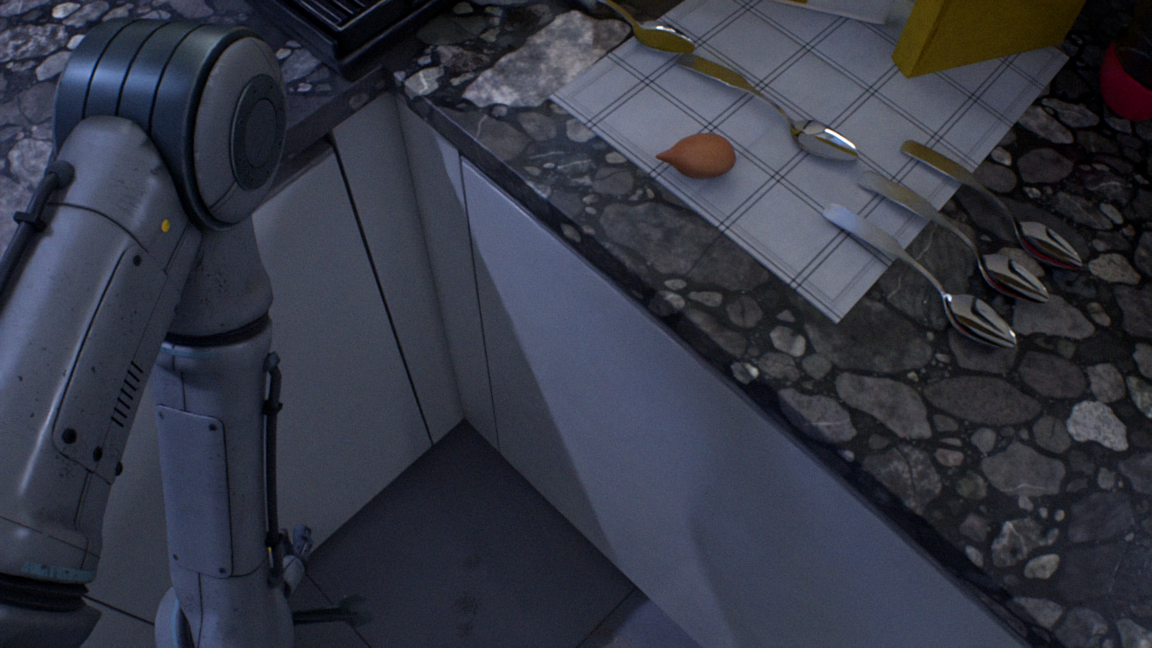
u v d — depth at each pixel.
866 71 0.648
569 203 0.585
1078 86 0.654
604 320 0.685
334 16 0.600
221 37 0.344
